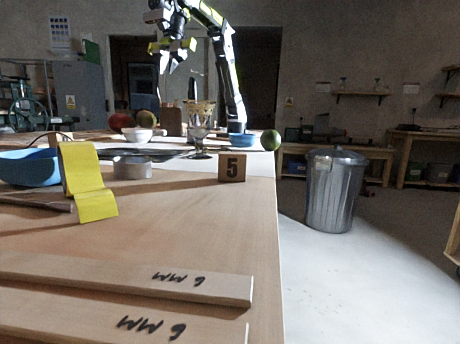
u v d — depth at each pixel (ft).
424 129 11.016
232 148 2.821
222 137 3.730
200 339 0.390
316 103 12.157
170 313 0.438
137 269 0.555
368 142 11.599
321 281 4.507
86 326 0.403
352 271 4.852
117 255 0.639
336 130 11.447
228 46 3.197
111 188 1.185
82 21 12.731
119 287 0.501
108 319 0.419
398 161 12.291
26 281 0.523
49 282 0.517
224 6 11.692
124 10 12.329
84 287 0.511
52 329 0.395
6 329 0.396
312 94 12.085
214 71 11.951
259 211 0.982
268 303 0.498
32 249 0.648
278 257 0.665
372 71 11.507
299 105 12.283
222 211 0.965
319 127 11.480
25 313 0.423
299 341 3.270
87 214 0.810
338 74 11.725
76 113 12.634
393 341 3.337
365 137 11.225
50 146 2.051
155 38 23.291
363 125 12.114
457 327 3.619
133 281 0.516
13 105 6.182
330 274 4.724
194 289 0.501
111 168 1.592
